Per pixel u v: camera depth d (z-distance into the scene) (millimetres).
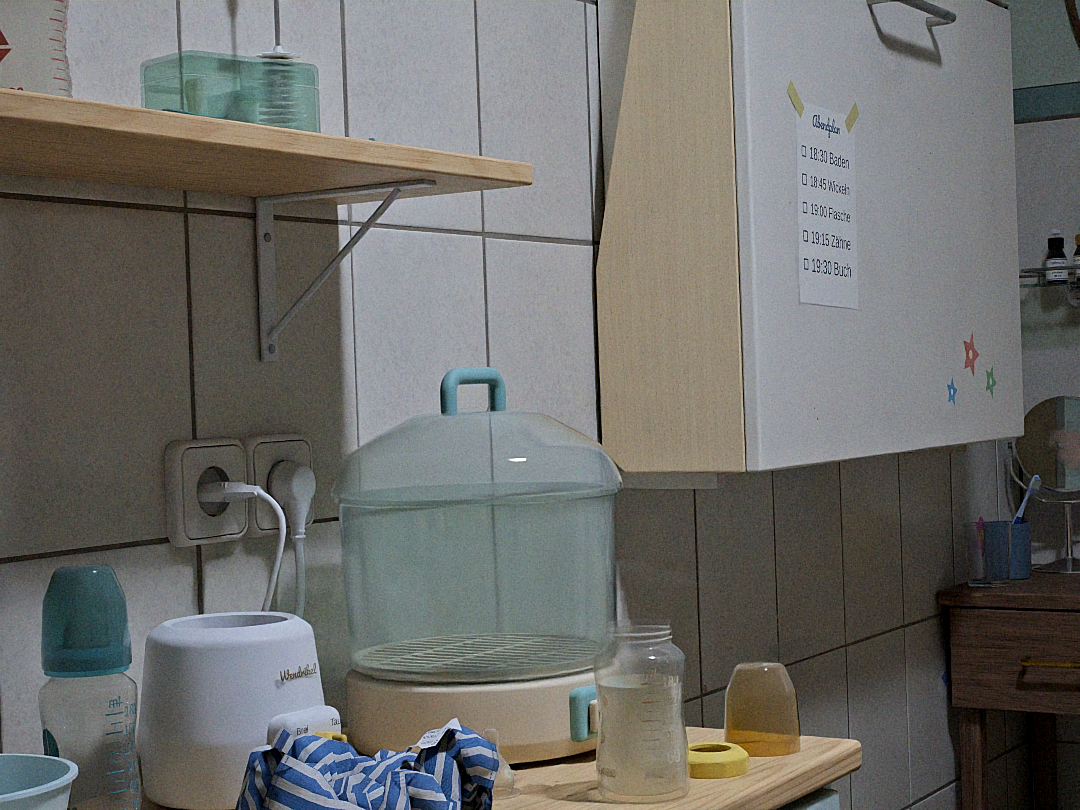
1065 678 2648
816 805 1396
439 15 1742
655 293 1912
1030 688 2676
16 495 1304
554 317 1896
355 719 1440
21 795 1083
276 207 1542
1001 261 2463
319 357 1584
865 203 2088
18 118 1055
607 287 1942
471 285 1774
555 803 1274
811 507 2400
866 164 2093
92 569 1361
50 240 1336
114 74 1393
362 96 1642
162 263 1430
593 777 1353
